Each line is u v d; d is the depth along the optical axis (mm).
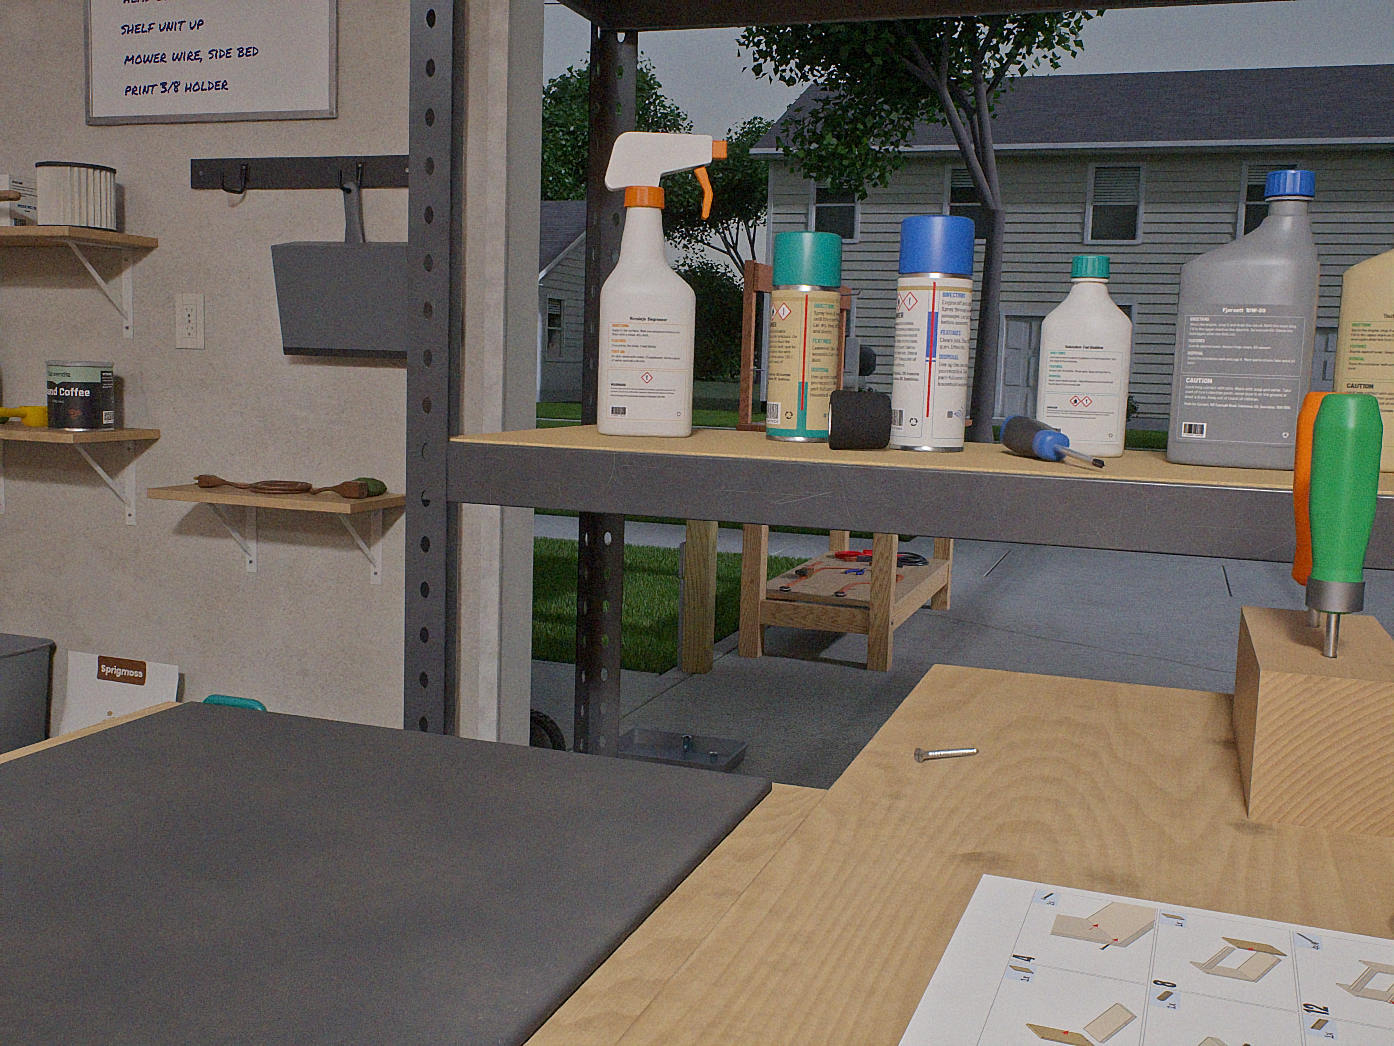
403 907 724
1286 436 1083
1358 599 648
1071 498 973
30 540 3068
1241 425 1093
